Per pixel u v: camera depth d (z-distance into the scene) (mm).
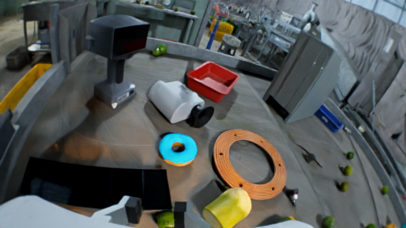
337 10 2634
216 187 376
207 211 280
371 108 1757
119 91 458
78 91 452
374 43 1911
